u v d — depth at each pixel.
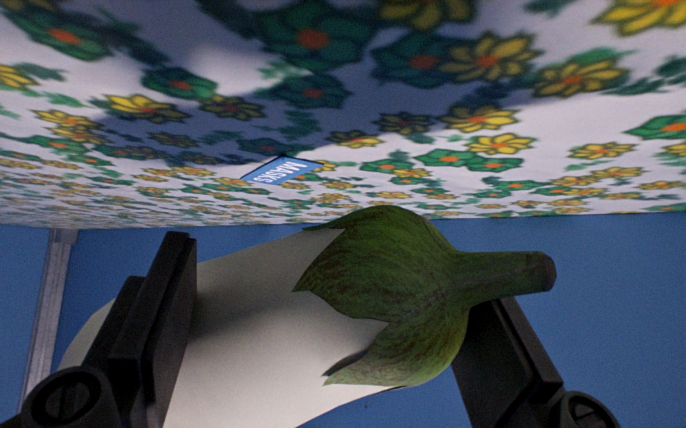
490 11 0.082
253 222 0.535
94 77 0.124
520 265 0.087
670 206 0.265
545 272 0.085
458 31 0.089
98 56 0.111
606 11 0.080
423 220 0.108
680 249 0.277
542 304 0.324
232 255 0.129
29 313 0.950
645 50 0.092
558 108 0.126
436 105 0.129
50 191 0.370
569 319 0.311
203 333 0.109
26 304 0.947
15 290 0.932
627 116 0.128
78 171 0.270
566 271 0.317
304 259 0.104
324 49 0.100
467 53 0.098
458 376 0.116
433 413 0.365
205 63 0.111
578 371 0.302
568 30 0.086
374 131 0.157
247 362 0.103
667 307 0.276
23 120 0.170
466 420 0.346
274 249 0.116
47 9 0.091
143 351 0.074
